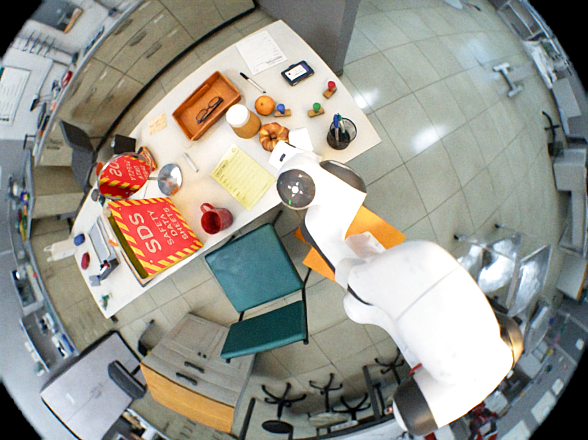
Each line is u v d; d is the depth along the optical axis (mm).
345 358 1572
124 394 1340
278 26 566
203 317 1665
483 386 88
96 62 677
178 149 686
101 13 410
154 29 807
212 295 1611
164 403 990
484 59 916
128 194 524
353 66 1207
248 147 657
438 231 1317
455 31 920
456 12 813
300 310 794
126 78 1062
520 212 1135
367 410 1691
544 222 1044
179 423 1571
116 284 844
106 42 596
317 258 811
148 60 1063
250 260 991
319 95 603
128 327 1895
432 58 1075
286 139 614
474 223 1257
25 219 826
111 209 416
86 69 648
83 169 1089
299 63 573
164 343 1196
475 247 1282
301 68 576
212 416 916
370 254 559
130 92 1239
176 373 950
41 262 1077
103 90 967
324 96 602
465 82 1055
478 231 1259
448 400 106
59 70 513
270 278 994
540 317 578
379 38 1120
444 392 117
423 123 1209
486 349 86
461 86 1075
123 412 1115
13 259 758
